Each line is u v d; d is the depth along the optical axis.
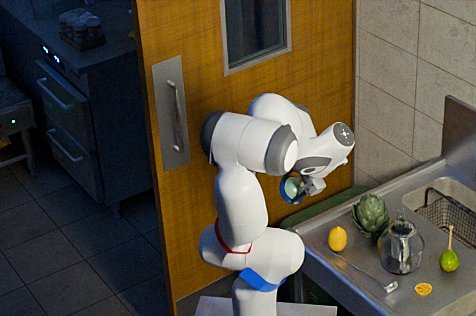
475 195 2.940
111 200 4.305
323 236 2.786
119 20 4.297
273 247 2.110
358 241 2.755
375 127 3.403
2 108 4.470
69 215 4.467
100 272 4.083
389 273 2.621
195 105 3.025
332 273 2.616
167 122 2.981
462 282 2.568
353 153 3.586
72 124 4.191
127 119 4.161
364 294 2.520
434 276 2.598
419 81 3.096
